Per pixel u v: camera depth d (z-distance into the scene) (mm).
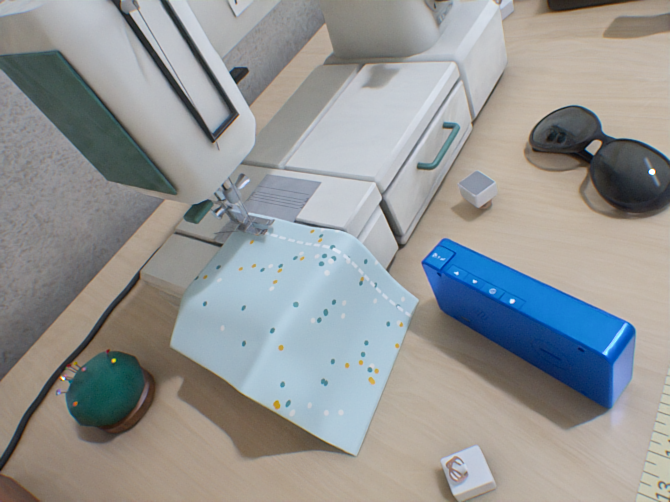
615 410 304
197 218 342
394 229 434
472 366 355
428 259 344
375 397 364
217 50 307
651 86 469
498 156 482
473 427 328
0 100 515
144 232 620
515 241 411
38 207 562
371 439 347
